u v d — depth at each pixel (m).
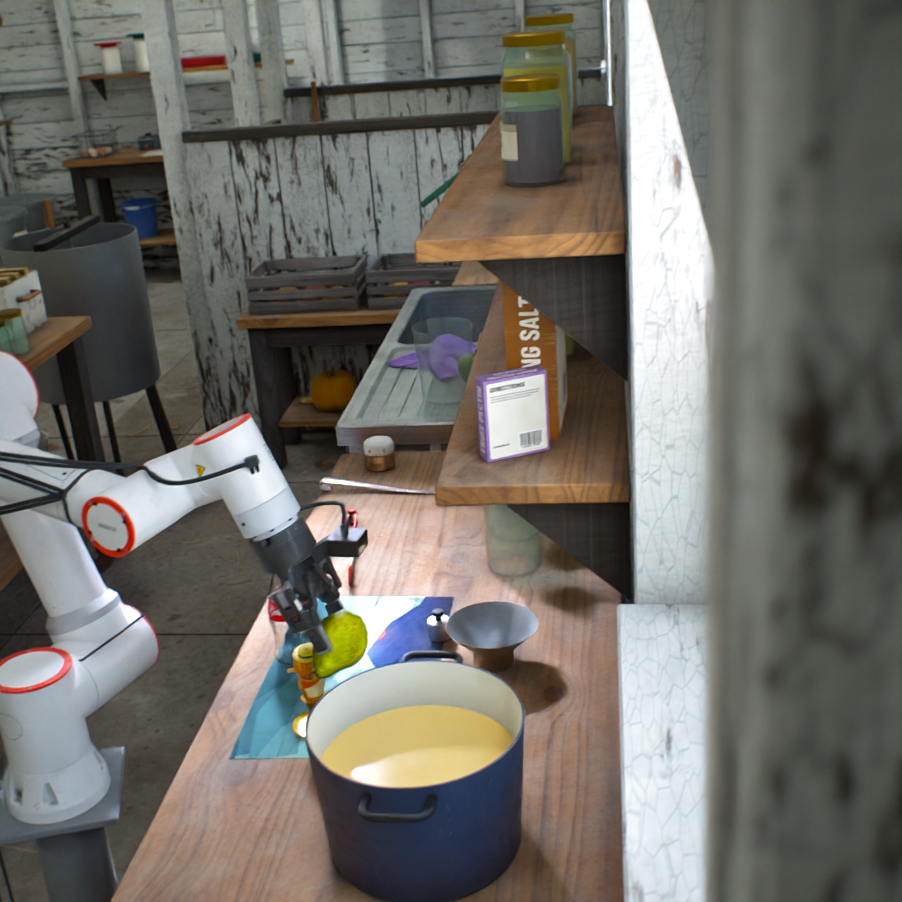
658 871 0.936
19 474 1.469
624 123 1.724
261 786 1.539
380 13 7.738
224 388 5.130
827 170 0.182
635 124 1.132
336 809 1.307
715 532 0.277
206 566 4.056
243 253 4.899
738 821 0.260
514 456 1.407
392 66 7.856
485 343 1.842
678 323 1.200
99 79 7.942
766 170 0.195
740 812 0.256
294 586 1.489
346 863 1.343
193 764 1.593
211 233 4.874
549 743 1.579
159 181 8.343
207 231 4.873
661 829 0.981
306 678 1.602
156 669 3.461
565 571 2.021
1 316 3.544
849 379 0.194
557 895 1.319
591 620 1.865
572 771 1.520
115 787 1.759
